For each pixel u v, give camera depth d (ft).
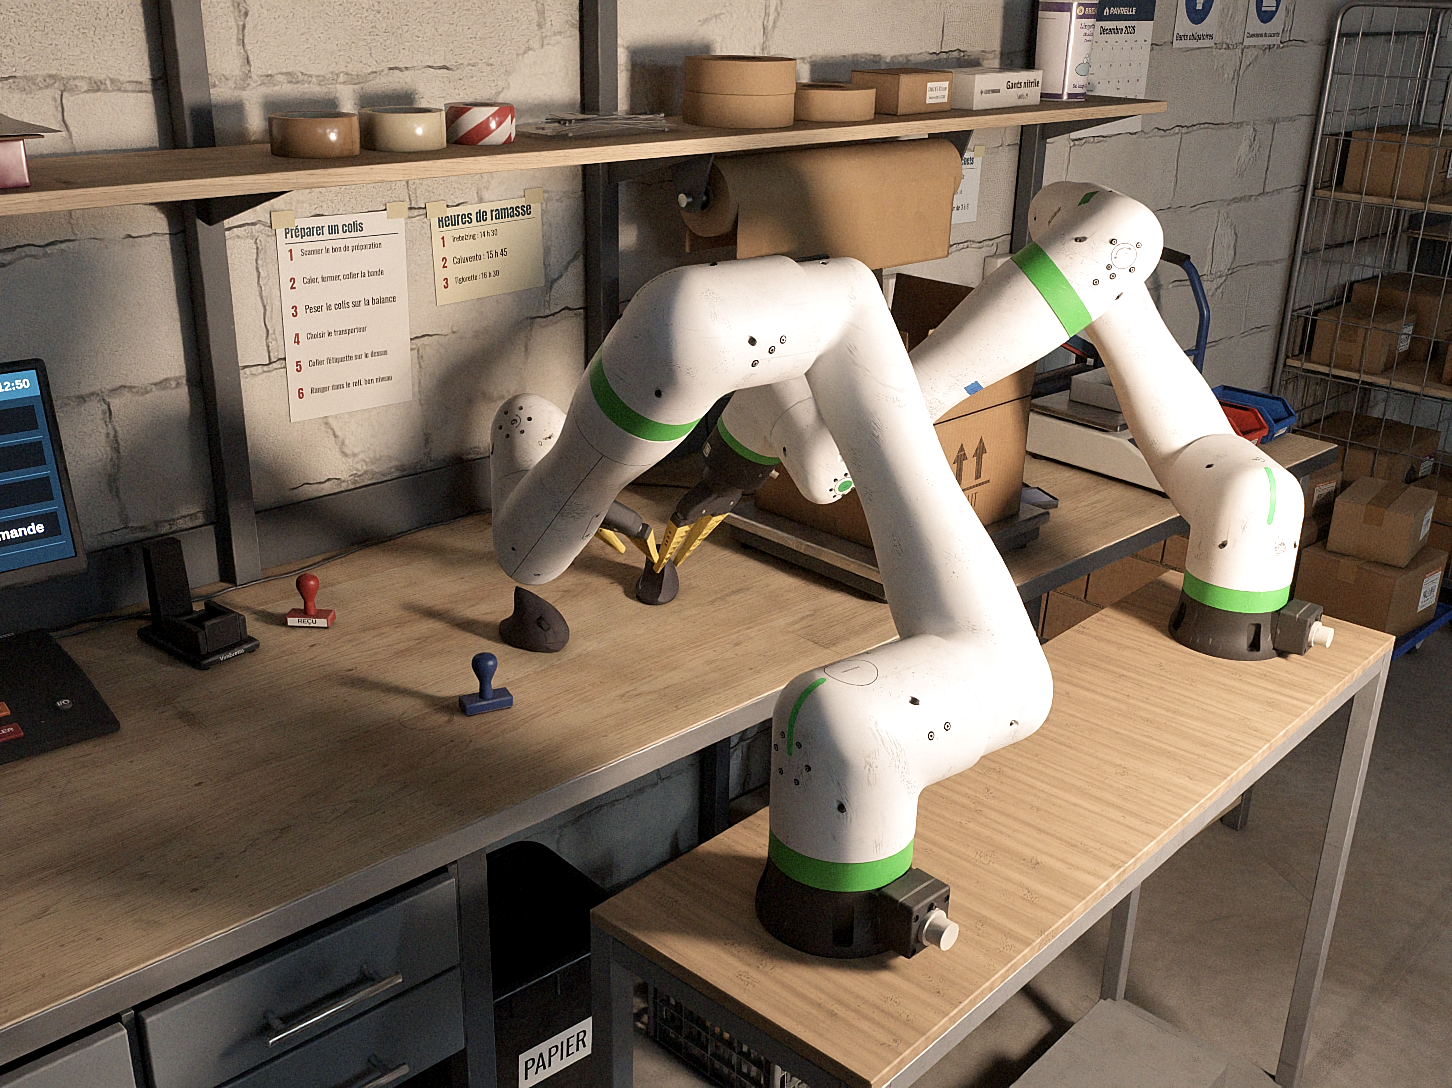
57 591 6.453
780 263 4.586
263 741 5.576
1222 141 12.495
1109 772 5.341
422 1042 5.326
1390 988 8.930
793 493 7.306
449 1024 5.397
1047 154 10.780
